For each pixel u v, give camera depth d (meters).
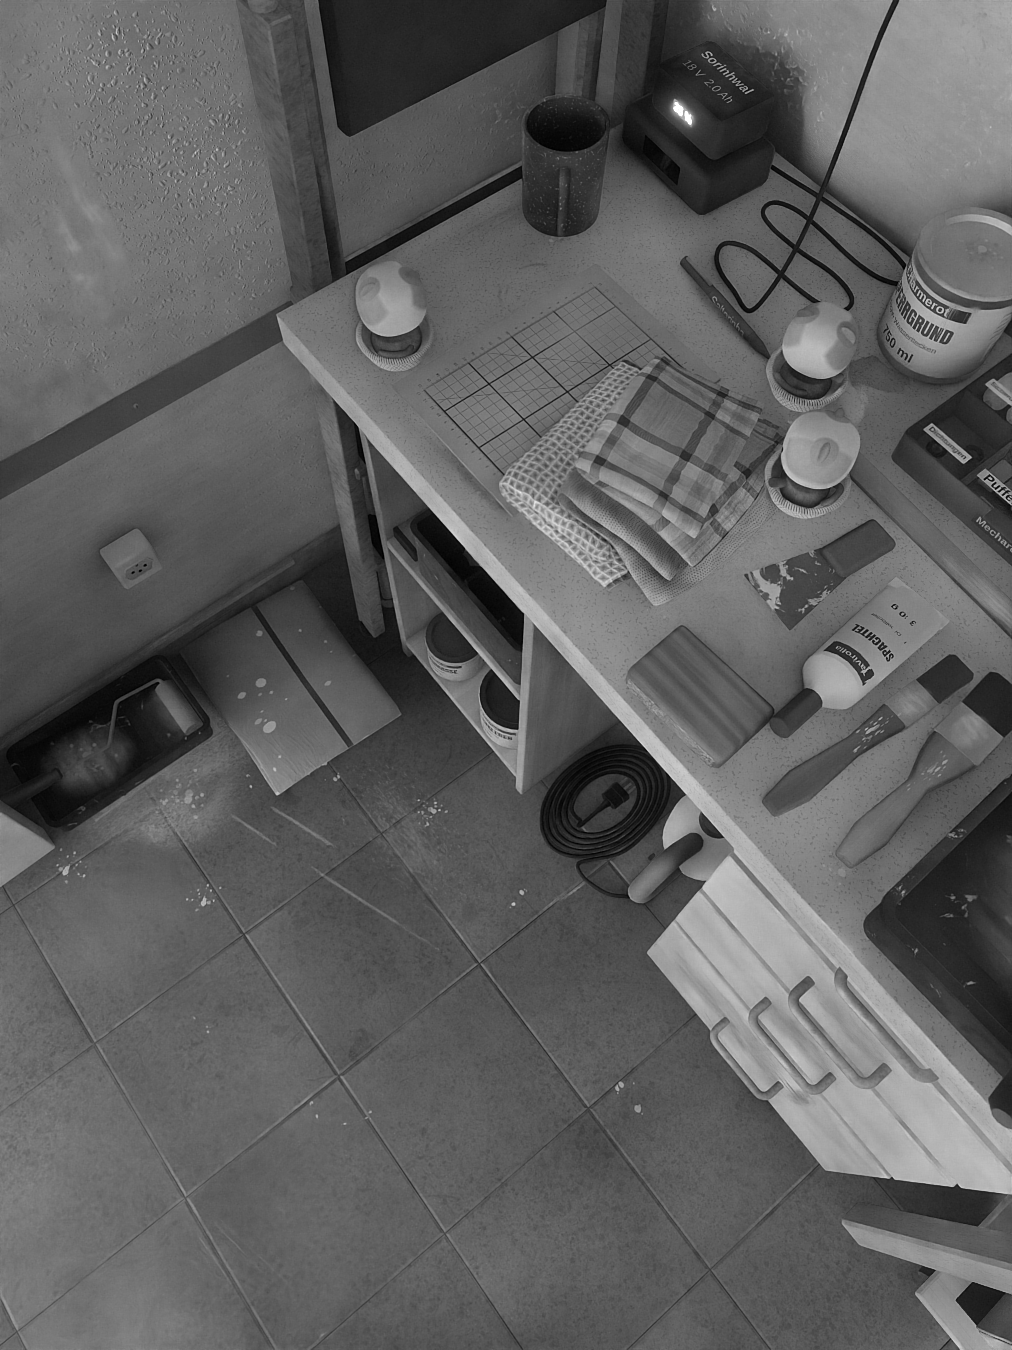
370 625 1.595
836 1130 1.152
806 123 0.997
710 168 0.955
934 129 0.890
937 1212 1.349
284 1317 1.295
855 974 0.719
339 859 1.539
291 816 1.566
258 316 1.247
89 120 0.933
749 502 0.837
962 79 0.843
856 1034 0.911
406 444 0.877
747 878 0.909
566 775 1.590
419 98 0.885
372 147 1.165
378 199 1.230
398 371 0.910
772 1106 1.401
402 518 1.328
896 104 0.905
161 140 0.993
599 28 0.996
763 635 0.804
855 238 0.981
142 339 1.160
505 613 1.290
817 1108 1.163
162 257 1.095
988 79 0.825
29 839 1.464
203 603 1.633
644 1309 1.301
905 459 0.858
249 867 1.533
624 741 1.621
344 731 1.547
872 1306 1.304
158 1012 1.446
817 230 0.985
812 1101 1.163
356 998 1.456
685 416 0.843
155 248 1.081
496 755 1.609
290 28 0.741
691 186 0.972
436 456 0.872
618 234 0.981
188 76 0.962
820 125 0.985
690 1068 1.421
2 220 0.951
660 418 0.837
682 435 0.833
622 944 1.490
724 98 0.919
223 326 1.223
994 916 0.682
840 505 0.855
